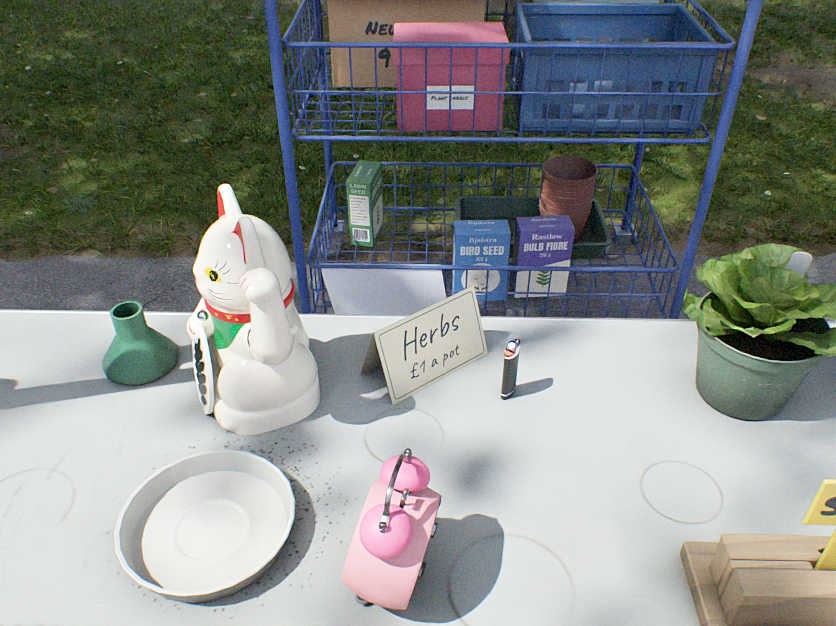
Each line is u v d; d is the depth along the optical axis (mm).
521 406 697
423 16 1517
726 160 2661
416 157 2693
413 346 701
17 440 666
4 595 545
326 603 538
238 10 4188
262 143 2794
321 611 533
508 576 555
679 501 609
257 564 560
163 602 540
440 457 648
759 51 3591
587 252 1831
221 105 3090
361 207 1837
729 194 2462
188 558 564
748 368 632
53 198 2465
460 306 725
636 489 619
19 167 2647
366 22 1525
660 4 1507
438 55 1335
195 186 2526
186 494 613
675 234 2263
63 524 594
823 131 2854
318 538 582
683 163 2644
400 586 487
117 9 4219
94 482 628
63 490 621
